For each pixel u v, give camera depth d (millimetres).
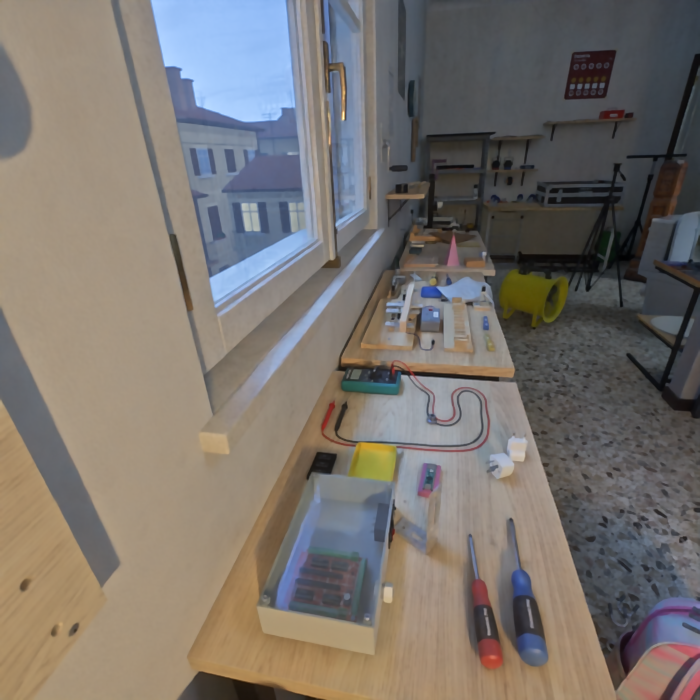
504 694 421
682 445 1886
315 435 825
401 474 716
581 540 1445
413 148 3256
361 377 975
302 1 800
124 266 338
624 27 4044
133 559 368
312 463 738
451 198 4818
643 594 1263
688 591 1267
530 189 4863
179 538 436
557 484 1691
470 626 482
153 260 372
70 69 279
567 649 457
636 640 915
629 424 2042
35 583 248
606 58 4178
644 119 4348
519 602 480
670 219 3007
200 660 459
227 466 533
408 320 1260
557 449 1889
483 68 4415
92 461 317
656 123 4343
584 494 1637
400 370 1104
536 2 4086
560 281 3110
